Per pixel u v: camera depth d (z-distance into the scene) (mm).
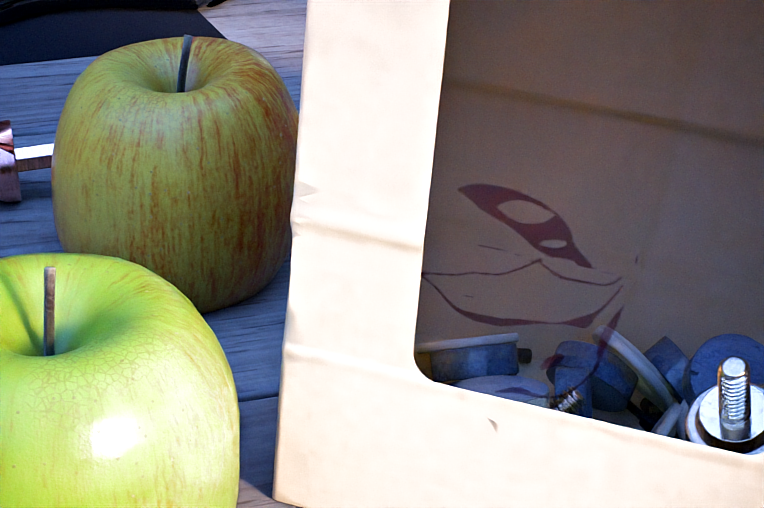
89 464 318
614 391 419
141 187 434
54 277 339
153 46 461
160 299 346
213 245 443
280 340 451
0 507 317
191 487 333
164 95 437
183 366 333
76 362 325
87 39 607
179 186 434
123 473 321
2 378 320
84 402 319
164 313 341
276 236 455
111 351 328
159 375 328
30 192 508
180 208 436
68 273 353
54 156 450
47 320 340
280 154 446
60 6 623
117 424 321
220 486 343
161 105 434
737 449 359
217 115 434
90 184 438
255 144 439
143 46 461
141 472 323
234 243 446
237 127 436
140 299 346
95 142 436
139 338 332
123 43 607
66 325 348
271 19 638
